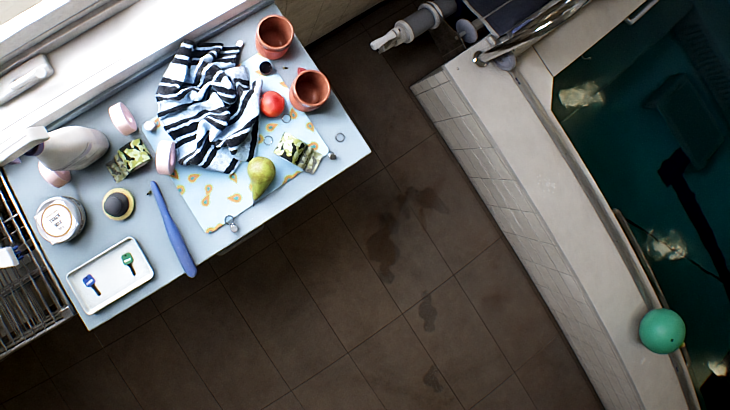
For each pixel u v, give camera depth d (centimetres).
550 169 137.1
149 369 151.4
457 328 163.6
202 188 80.9
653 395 122.6
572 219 134.2
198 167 81.6
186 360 153.4
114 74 76.6
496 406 157.5
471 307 165.7
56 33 74.0
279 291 161.7
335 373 156.6
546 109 141.4
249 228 80.5
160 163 74.7
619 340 126.6
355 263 166.1
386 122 178.8
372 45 132.4
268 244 165.0
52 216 74.2
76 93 75.3
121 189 78.8
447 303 165.4
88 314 73.3
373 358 158.9
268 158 83.0
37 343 149.3
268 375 154.6
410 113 180.4
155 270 77.5
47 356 148.7
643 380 123.8
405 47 186.3
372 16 188.0
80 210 76.6
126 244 77.6
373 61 183.8
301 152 79.7
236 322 158.0
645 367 124.9
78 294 74.4
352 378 156.6
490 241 171.9
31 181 78.7
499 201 160.7
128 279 76.3
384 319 162.4
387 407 155.0
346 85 180.7
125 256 76.9
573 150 139.2
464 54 142.9
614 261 132.3
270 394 153.1
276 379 154.5
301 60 88.0
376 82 182.0
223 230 80.0
